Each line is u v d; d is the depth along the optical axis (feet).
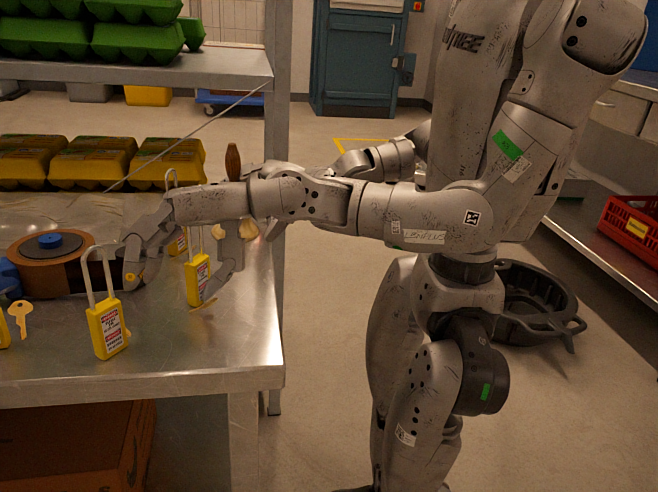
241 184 1.574
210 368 1.722
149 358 1.742
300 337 5.543
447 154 1.809
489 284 2.102
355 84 15.105
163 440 3.408
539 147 1.315
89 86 14.391
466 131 1.663
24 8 2.807
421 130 2.414
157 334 1.863
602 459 4.349
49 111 13.413
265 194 1.548
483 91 1.551
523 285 6.611
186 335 1.871
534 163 1.334
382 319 2.687
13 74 2.737
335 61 14.653
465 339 1.988
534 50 1.286
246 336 1.894
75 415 2.675
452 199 1.429
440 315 2.112
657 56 6.766
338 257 7.291
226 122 13.850
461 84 1.634
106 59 2.879
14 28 2.693
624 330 6.172
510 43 1.444
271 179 1.563
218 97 14.109
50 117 12.883
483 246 1.459
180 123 13.366
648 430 4.699
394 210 1.486
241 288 2.190
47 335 1.809
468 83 1.600
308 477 3.957
